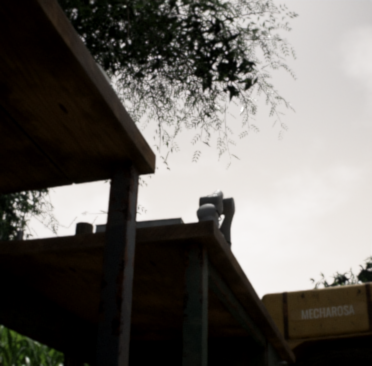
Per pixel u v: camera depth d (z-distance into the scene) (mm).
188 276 1069
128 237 770
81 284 1349
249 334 1617
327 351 4312
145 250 1138
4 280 1291
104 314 716
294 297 4597
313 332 4404
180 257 1169
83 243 1139
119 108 742
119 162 831
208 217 1706
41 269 1263
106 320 711
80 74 651
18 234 1302
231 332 1758
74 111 717
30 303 1390
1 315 1254
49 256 1185
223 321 1633
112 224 780
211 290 1365
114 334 698
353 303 4418
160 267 1225
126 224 774
